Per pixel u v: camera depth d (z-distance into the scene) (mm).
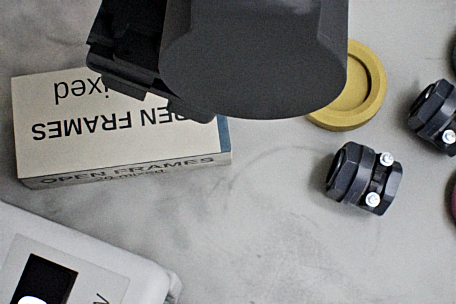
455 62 615
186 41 254
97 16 360
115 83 375
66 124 576
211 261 595
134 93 378
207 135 573
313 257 594
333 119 597
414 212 600
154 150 571
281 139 613
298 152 611
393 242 596
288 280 591
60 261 490
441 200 602
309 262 594
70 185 606
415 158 609
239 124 616
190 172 609
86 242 496
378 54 627
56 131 575
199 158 580
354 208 602
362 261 593
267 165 609
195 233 599
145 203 604
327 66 259
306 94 275
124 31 357
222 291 590
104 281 487
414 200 602
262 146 613
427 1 636
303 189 605
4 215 498
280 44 251
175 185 607
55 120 577
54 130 575
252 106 285
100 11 360
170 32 258
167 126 575
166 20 265
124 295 486
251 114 290
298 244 596
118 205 604
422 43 629
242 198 604
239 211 602
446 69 624
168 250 597
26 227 496
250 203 603
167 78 274
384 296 587
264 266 593
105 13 357
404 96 620
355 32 631
